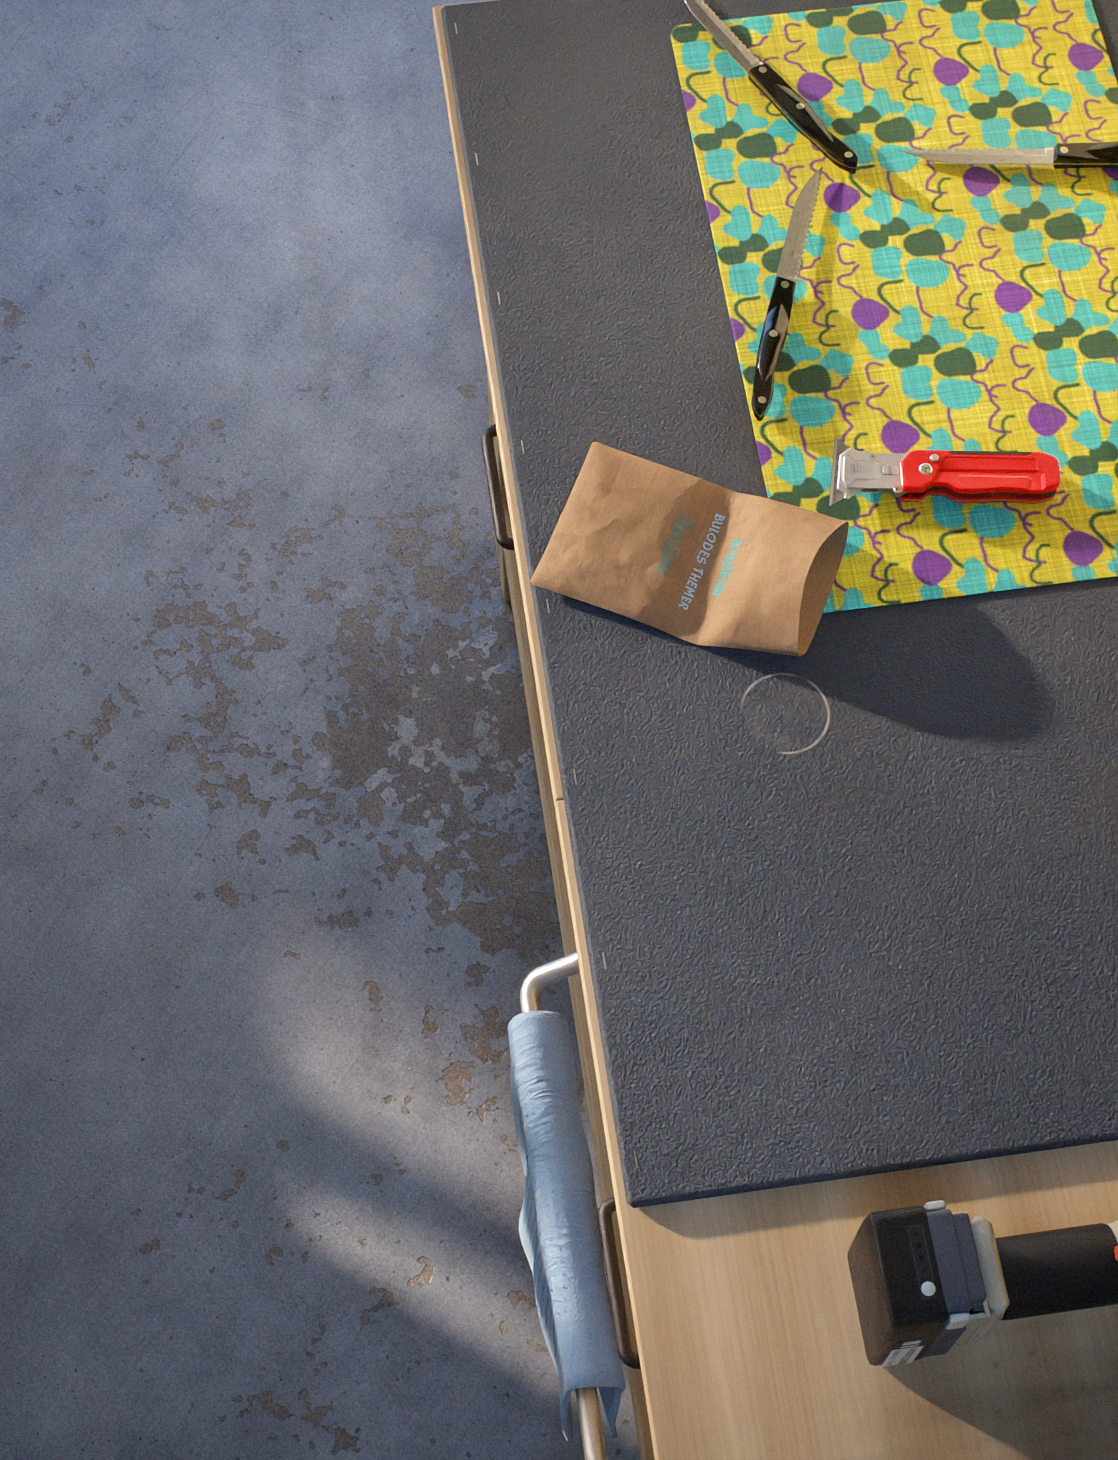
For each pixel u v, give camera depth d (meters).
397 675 2.628
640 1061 1.545
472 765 2.579
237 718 2.604
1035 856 1.610
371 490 2.735
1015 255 1.831
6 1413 2.274
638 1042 1.551
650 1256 1.501
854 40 1.927
